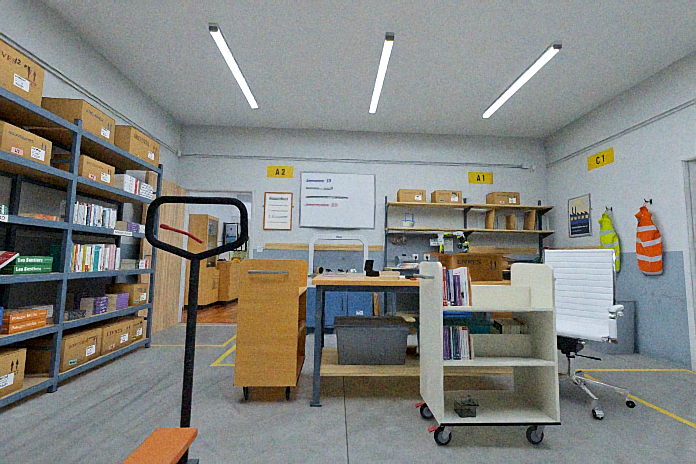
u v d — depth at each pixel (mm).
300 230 4951
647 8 2591
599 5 2569
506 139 5258
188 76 3677
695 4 2543
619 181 3878
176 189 4591
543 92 3890
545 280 1828
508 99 4071
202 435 1786
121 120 3628
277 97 4120
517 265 2114
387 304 4918
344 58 3300
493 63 3341
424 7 2620
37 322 2219
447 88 3837
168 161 4649
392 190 5083
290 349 2192
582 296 2581
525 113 4444
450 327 1813
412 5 2601
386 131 5144
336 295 4260
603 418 2063
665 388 2585
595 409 2069
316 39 3023
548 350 1790
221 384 2511
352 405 2186
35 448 1640
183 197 1138
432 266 1874
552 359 1755
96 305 2773
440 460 1598
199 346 3574
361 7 2631
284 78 3684
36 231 2631
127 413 2021
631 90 3744
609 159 4022
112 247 2916
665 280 3311
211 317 5325
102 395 2276
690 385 2659
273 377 2170
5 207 1982
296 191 5001
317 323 2215
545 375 1810
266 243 4886
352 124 4901
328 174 5040
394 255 4960
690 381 2751
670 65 3308
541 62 3205
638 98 3654
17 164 2038
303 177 5015
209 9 2680
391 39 2906
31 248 2590
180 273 4784
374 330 2412
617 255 3797
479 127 4930
